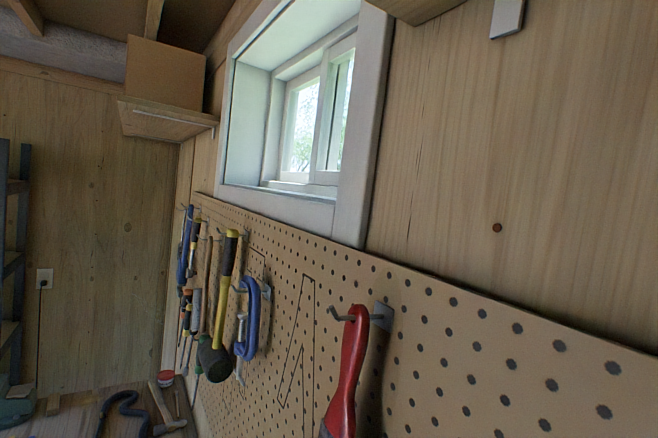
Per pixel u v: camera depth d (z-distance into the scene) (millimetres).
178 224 1863
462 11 304
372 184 396
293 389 481
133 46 1102
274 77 1038
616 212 199
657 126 186
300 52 879
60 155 1784
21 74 1663
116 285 2003
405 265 345
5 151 1375
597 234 207
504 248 256
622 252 196
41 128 1730
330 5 641
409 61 360
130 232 2005
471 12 296
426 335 280
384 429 316
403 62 368
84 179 1853
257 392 600
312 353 441
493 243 264
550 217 230
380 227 383
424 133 334
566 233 221
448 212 303
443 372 263
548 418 198
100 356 2007
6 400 1041
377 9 389
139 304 2083
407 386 294
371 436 331
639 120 193
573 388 188
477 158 281
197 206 1235
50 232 1805
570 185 221
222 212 906
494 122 270
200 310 878
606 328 200
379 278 336
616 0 206
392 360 313
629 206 194
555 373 196
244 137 1040
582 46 220
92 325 1964
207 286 870
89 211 1884
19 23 1333
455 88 306
